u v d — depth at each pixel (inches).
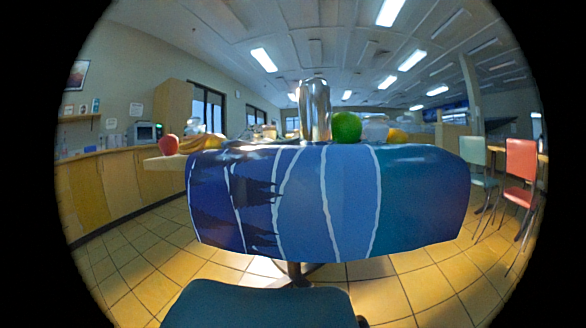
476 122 67.76
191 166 9.51
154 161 10.64
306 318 7.33
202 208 9.26
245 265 32.02
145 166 11.00
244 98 203.50
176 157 10.25
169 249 31.06
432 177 7.47
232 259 33.66
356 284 24.84
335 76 186.58
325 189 8.15
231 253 36.13
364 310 17.66
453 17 27.59
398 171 7.77
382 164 7.94
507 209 19.72
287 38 100.03
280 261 32.64
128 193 38.63
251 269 30.81
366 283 24.49
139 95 52.67
